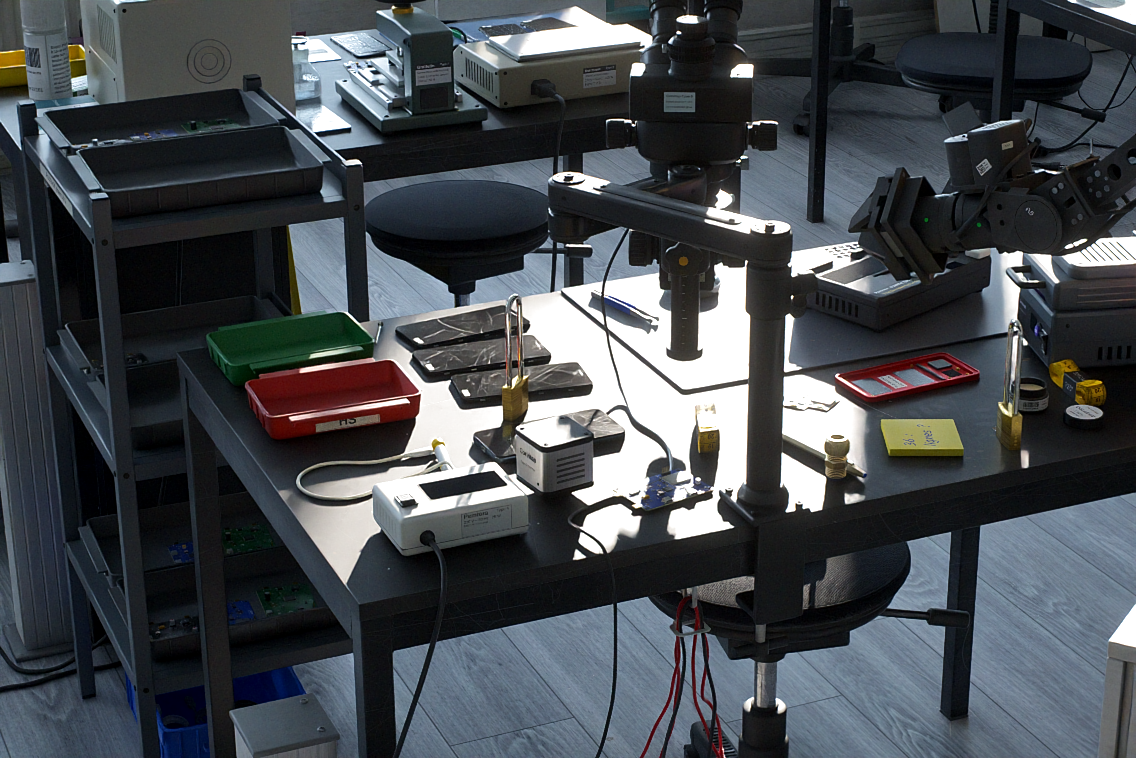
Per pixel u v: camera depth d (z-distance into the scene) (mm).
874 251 2290
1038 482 2337
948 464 2329
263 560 3144
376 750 2129
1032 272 2575
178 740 3054
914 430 2387
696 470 2321
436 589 2091
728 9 2568
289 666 2963
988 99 4865
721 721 3282
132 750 3225
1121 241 2576
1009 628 3526
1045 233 2119
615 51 3593
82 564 3189
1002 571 3701
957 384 2522
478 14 5698
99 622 3486
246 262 3513
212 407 2500
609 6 6178
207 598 2729
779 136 5970
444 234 3756
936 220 2221
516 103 3535
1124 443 2372
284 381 2488
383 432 2417
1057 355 2531
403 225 3796
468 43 3649
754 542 2220
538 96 3517
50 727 3284
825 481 2294
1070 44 4979
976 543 3176
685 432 2409
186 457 2680
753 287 2141
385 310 4822
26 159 3037
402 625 2094
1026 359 2587
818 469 2321
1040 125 6040
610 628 3538
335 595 2149
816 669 3416
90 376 2998
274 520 2328
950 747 3211
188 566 3103
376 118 3429
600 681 3389
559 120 3464
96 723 3293
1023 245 2142
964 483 2295
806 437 2394
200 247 3475
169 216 2710
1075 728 3255
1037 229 2125
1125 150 2061
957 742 3223
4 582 3699
